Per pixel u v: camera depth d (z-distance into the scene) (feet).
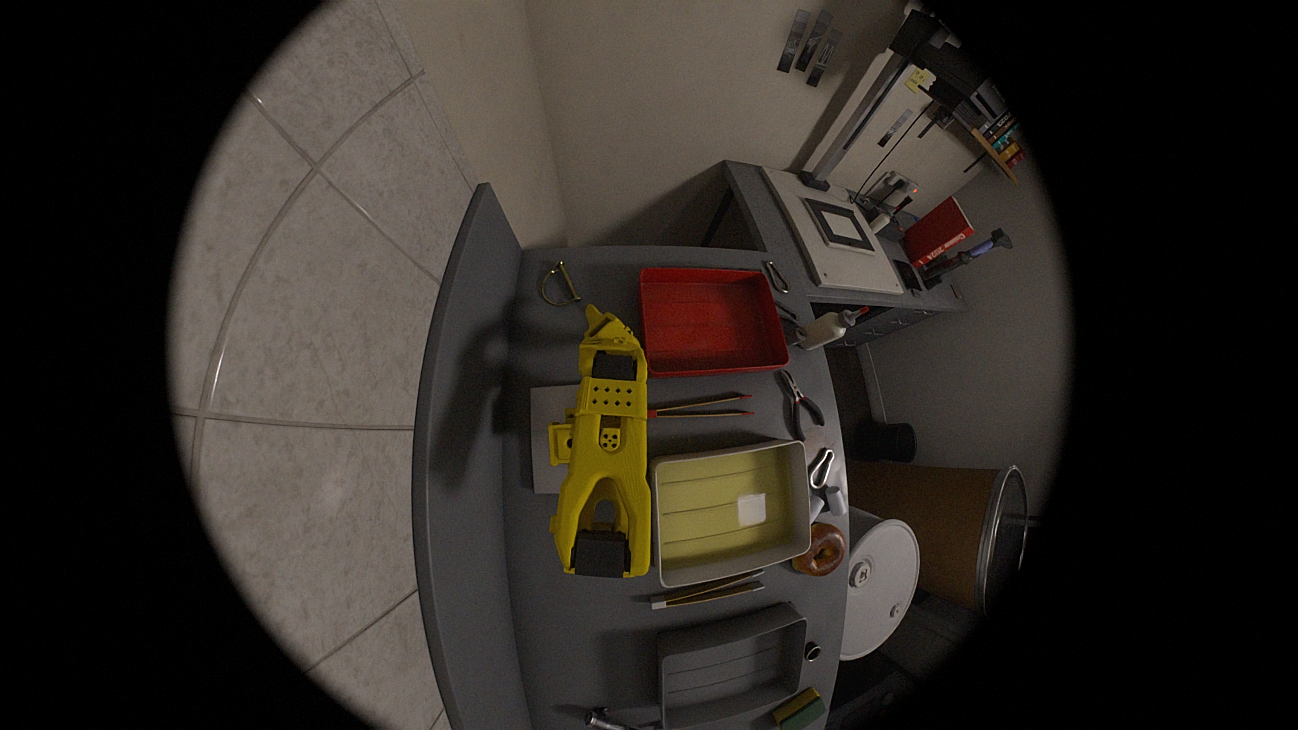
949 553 1.021
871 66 1.001
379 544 0.352
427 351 0.641
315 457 0.265
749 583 0.844
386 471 0.435
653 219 3.389
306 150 0.206
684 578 0.774
